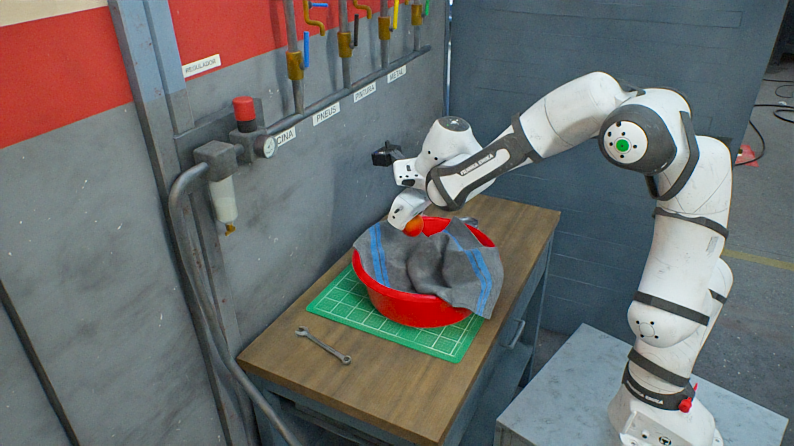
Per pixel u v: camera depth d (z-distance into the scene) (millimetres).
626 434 1148
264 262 1438
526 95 2143
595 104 940
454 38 2159
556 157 2213
